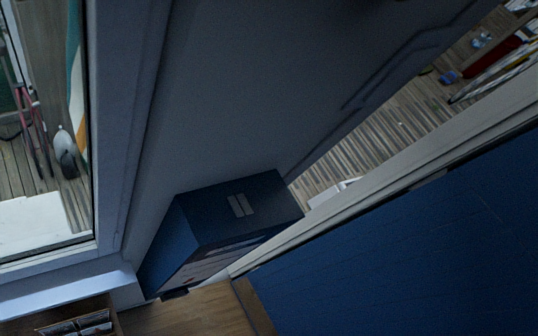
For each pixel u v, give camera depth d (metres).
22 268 0.543
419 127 2.129
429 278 0.747
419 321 0.803
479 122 0.592
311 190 1.950
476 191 0.614
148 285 0.711
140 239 0.541
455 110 2.182
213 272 0.646
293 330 1.321
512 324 0.627
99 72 0.202
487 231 0.617
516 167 0.552
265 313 1.485
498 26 1.982
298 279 1.188
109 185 0.350
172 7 0.189
